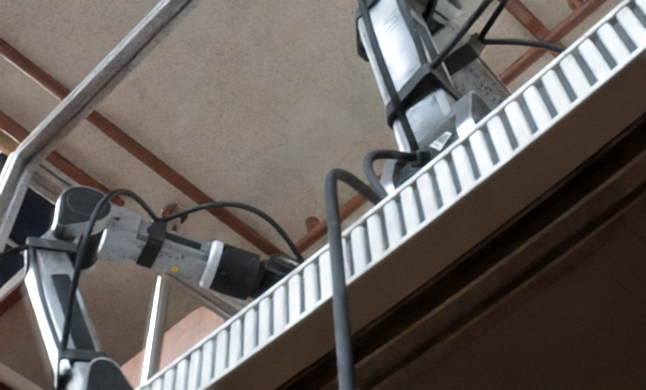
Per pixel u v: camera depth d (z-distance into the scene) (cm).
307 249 216.7
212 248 104.1
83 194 101.7
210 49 194.8
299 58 195.7
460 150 47.3
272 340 48.4
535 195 44.3
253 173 207.9
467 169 45.7
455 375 53.3
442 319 46.5
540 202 46.0
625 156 43.0
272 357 49.0
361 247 48.3
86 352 83.6
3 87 198.4
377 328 49.6
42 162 155.8
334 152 205.4
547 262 45.4
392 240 46.5
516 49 194.5
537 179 43.9
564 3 190.0
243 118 201.9
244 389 50.1
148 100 200.0
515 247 44.9
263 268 104.5
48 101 200.0
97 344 85.4
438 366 52.9
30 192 289.2
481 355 52.5
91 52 194.9
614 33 43.7
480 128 47.3
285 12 191.2
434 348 47.6
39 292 88.0
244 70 196.9
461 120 64.5
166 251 102.8
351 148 204.9
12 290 222.1
